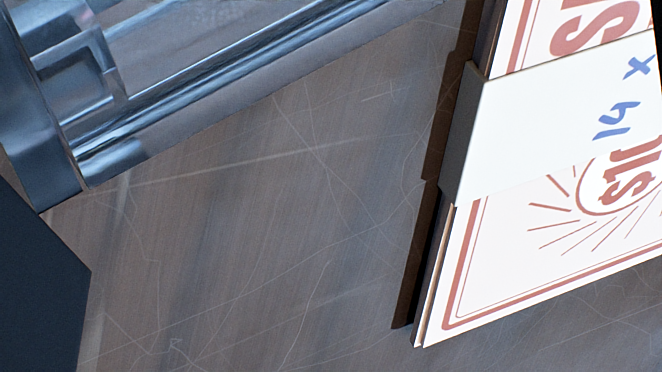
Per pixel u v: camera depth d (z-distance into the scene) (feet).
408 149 0.660
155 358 0.672
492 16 0.615
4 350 0.228
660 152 0.741
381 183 0.668
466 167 0.664
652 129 0.720
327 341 0.733
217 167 0.605
